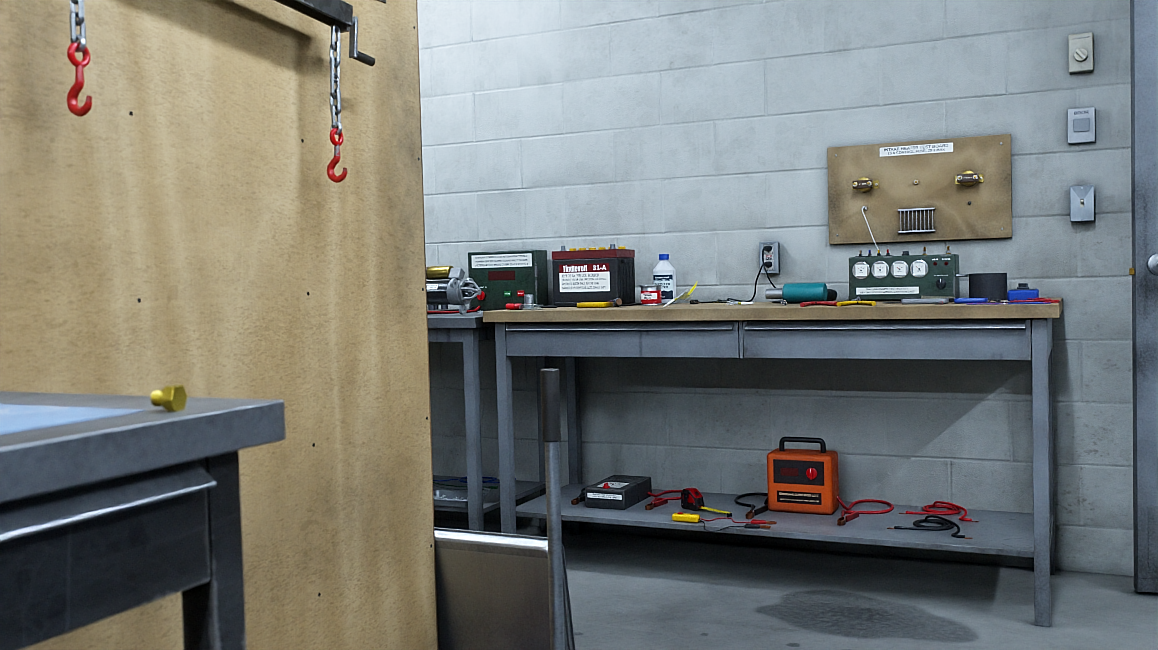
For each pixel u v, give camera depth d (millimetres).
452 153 4456
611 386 4201
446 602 2462
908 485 3741
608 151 4159
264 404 985
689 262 4041
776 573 3594
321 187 2086
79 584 837
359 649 2184
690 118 4012
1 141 1467
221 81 1844
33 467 767
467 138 4422
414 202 2377
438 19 4454
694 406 4060
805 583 3470
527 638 2386
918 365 3708
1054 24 3477
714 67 3965
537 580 2347
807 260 3853
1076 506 3517
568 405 4200
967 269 3624
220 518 975
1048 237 3514
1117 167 3419
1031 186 3529
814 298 3544
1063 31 3467
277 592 1963
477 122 4400
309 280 2051
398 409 2315
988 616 3094
